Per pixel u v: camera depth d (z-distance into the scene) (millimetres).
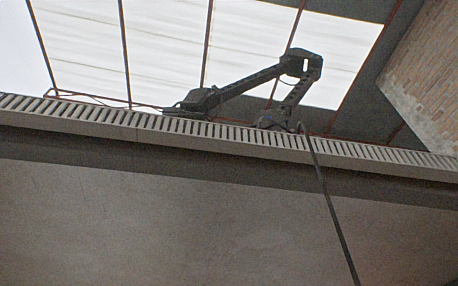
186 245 725
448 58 3523
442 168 502
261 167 477
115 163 453
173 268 817
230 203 600
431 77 3720
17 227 653
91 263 785
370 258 773
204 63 4688
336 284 896
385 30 4271
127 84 5014
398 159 502
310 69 883
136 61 4791
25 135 433
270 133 488
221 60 4723
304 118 5493
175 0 4120
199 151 478
